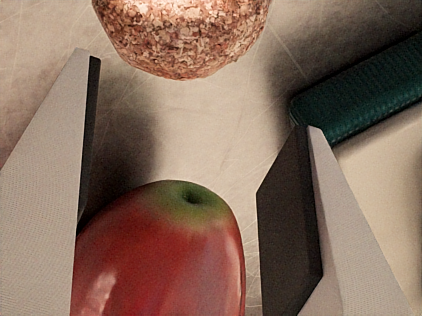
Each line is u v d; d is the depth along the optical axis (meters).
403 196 0.306
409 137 0.286
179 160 0.288
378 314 0.158
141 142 0.276
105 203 0.287
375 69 0.288
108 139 0.270
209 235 0.261
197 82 0.270
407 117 0.283
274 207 0.186
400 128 0.283
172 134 0.280
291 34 0.273
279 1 0.263
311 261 0.166
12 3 0.228
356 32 0.284
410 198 0.308
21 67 0.241
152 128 0.275
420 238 0.326
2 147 0.256
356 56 0.291
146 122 0.272
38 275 0.138
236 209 0.315
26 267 0.138
